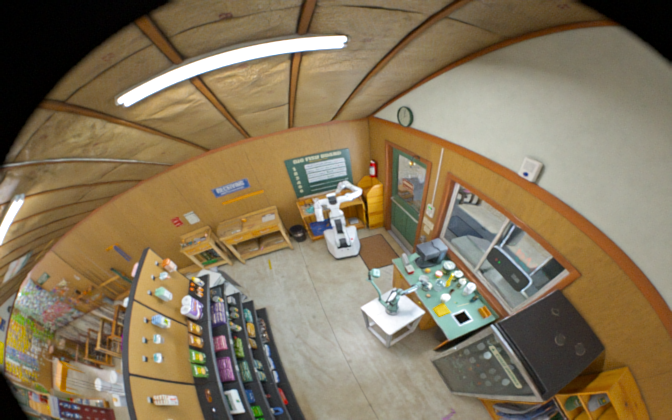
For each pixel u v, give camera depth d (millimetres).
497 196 1500
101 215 1888
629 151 462
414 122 1865
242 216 3419
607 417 651
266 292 3458
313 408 2275
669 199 383
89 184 946
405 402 2323
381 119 2350
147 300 1261
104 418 1193
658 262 542
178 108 753
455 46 643
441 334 2596
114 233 2286
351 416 2211
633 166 490
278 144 2591
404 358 2726
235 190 2952
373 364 2686
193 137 1469
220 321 1935
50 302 1792
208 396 1225
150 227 2665
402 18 353
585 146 674
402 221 3653
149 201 2306
